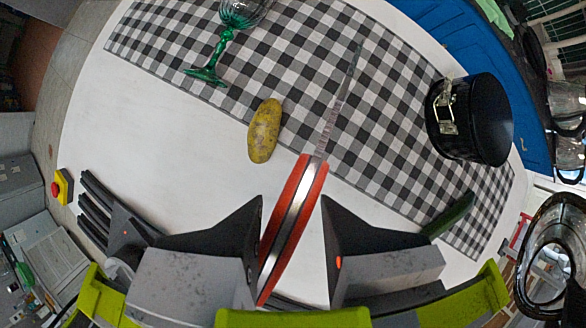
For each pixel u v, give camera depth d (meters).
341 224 0.095
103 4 0.885
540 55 0.228
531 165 0.625
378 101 0.376
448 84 0.307
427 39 0.363
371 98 0.375
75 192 0.365
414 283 0.065
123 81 0.343
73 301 0.123
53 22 0.537
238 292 0.063
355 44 0.360
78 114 0.340
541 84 0.295
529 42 0.257
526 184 0.440
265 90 0.365
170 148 0.370
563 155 0.274
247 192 0.388
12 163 0.518
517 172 0.427
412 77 0.373
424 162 0.397
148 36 0.332
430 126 0.375
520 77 0.347
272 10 0.343
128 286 0.274
